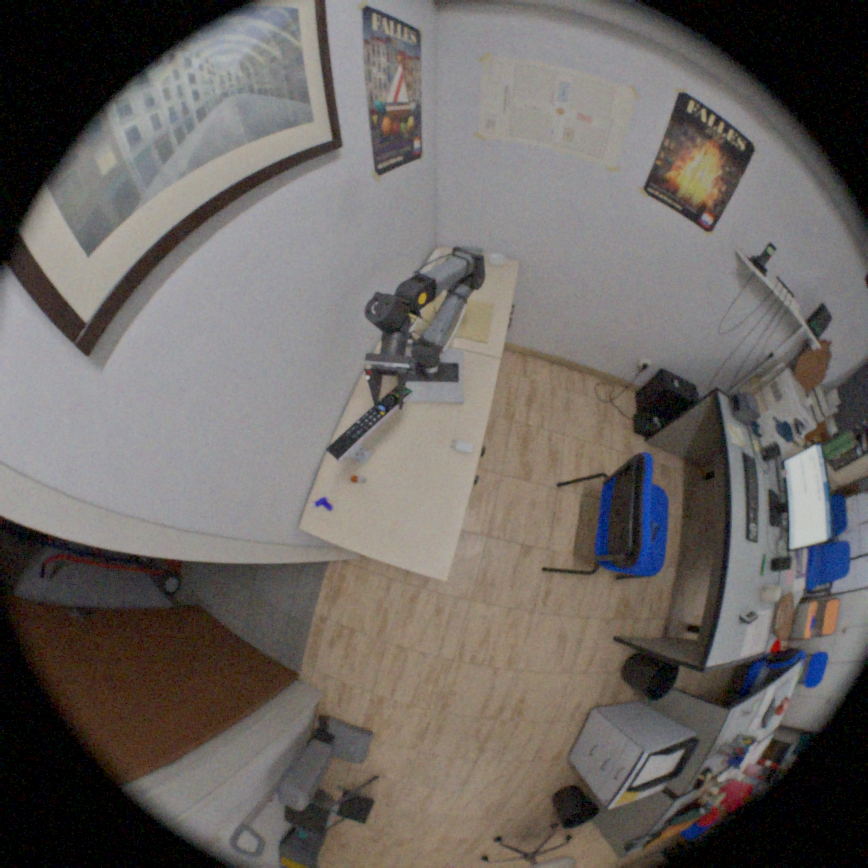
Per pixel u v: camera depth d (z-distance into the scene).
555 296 1.350
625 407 1.722
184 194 0.130
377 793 0.655
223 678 0.640
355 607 1.227
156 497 0.244
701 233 0.616
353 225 0.543
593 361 1.700
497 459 1.561
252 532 0.499
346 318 0.697
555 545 1.368
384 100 0.322
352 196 0.477
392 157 0.523
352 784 0.677
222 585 1.193
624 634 1.129
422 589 1.280
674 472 1.528
